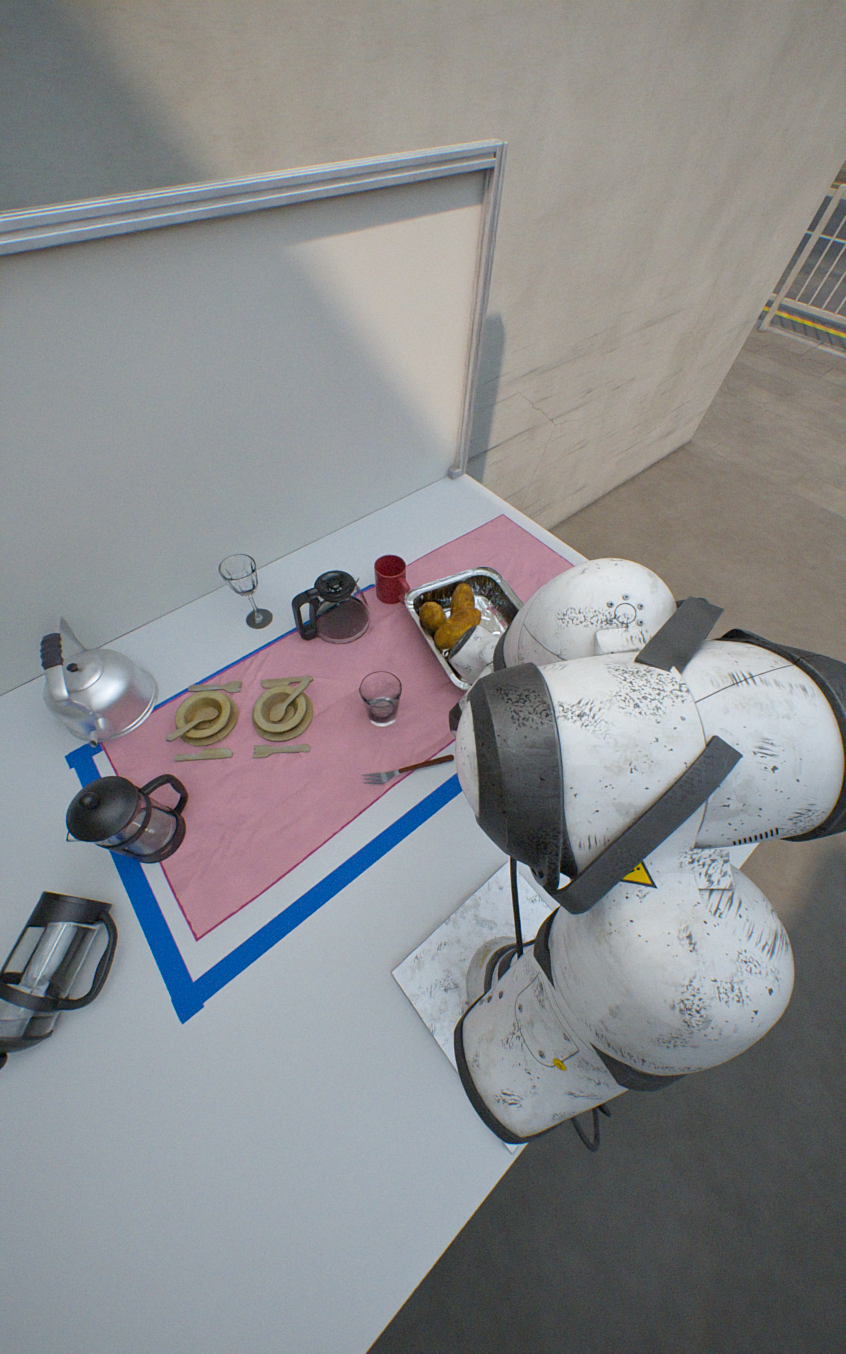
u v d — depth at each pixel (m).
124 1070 0.662
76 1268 0.562
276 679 1.018
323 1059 0.674
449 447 1.372
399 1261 0.570
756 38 1.345
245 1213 0.589
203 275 0.733
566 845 0.210
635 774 0.197
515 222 1.236
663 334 2.093
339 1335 0.538
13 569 0.843
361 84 0.846
